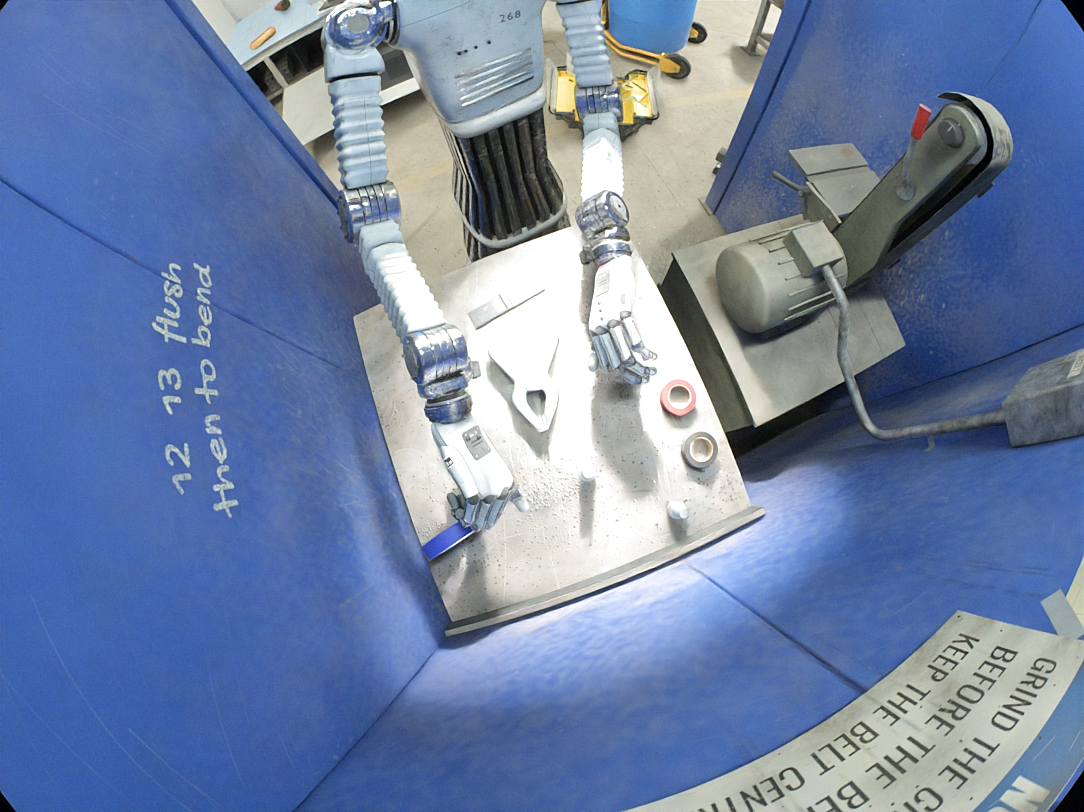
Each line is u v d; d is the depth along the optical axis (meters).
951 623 0.143
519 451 0.726
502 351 0.760
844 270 0.640
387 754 0.285
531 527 0.701
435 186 1.865
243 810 0.136
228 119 0.449
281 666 0.281
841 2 0.463
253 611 0.285
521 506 0.586
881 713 0.125
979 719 0.063
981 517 0.213
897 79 0.486
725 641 0.319
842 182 0.641
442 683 0.452
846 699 0.159
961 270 0.591
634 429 0.715
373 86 0.463
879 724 0.118
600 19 0.504
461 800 0.201
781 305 0.651
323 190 0.855
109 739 0.080
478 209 0.949
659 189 1.759
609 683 0.333
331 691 0.324
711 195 1.638
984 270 0.515
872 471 0.534
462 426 0.527
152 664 0.154
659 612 0.461
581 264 0.777
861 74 0.582
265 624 0.291
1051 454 0.171
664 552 0.642
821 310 0.819
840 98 0.705
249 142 0.519
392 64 1.628
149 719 0.122
